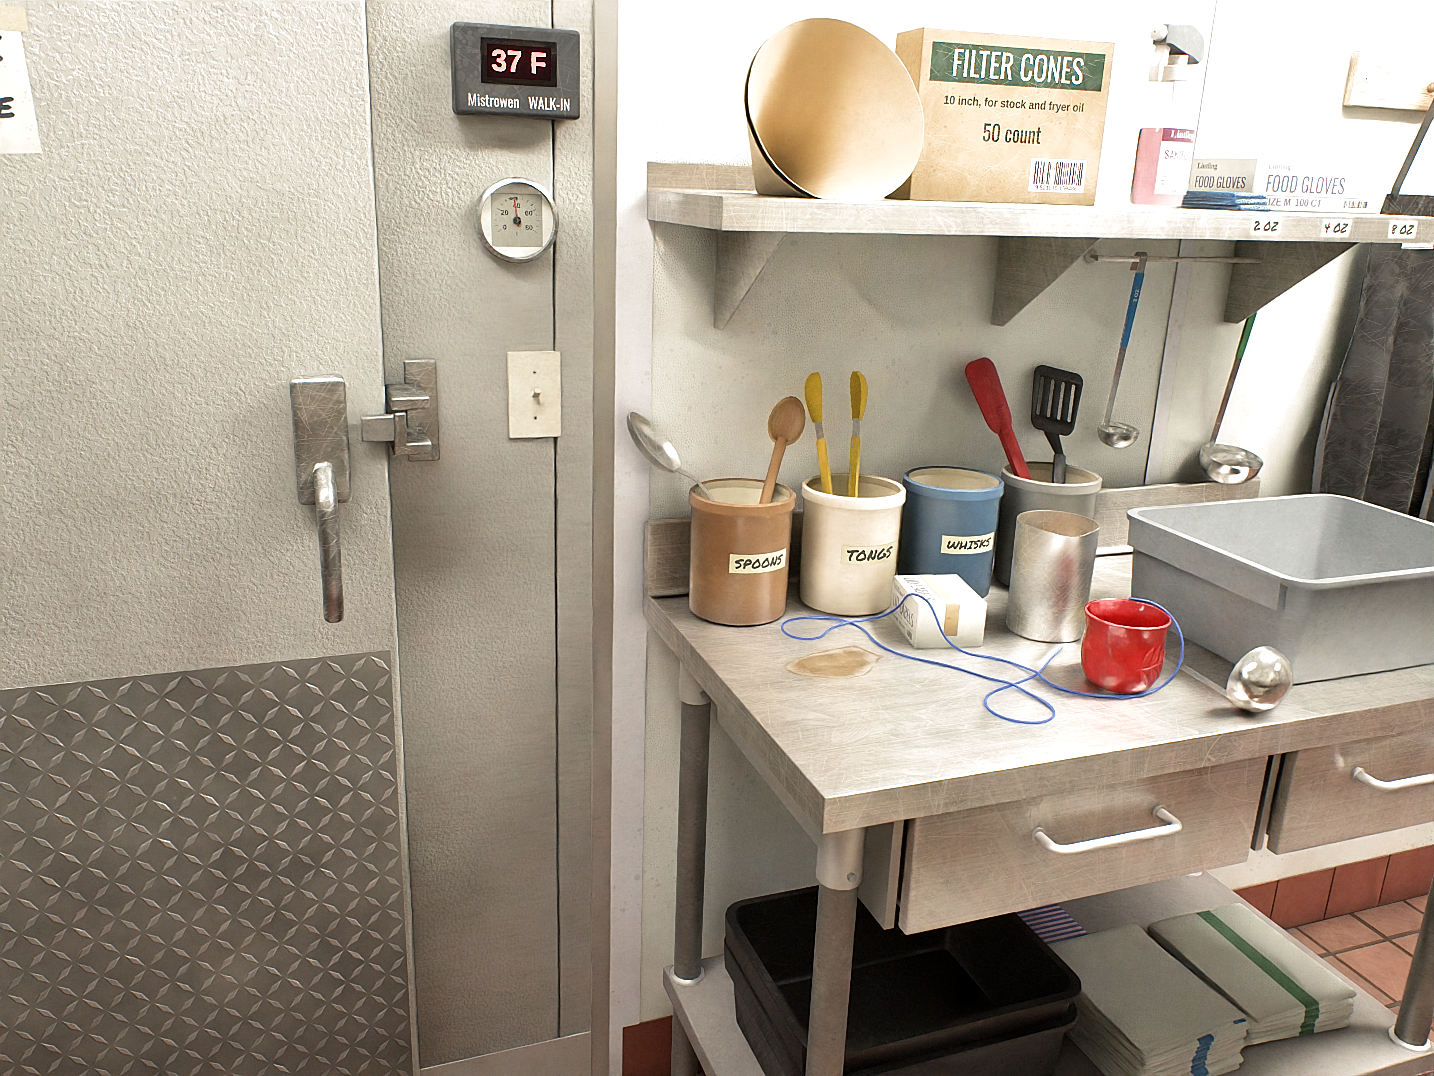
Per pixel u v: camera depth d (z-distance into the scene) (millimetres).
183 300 1244
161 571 1318
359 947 1543
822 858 1191
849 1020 1611
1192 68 1698
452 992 1723
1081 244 1501
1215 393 1893
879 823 1121
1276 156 1648
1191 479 1929
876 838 1205
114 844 1389
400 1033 1604
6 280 1182
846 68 1347
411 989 1592
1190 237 1445
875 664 1394
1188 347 1846
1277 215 1482
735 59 1463
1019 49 1413
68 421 1240
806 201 1257
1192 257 1727
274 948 1501
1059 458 1700
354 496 1368
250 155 1226
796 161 1454
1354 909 2425
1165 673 1398
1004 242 1660
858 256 1601
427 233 1396
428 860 1645
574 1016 1815
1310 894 2359
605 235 1470
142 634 1331
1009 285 1656
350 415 1339
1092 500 1627
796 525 1651
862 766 1149
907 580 1511
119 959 1433
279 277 1270
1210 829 1307
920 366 1686
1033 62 1423
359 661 1427
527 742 1644
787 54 1314
